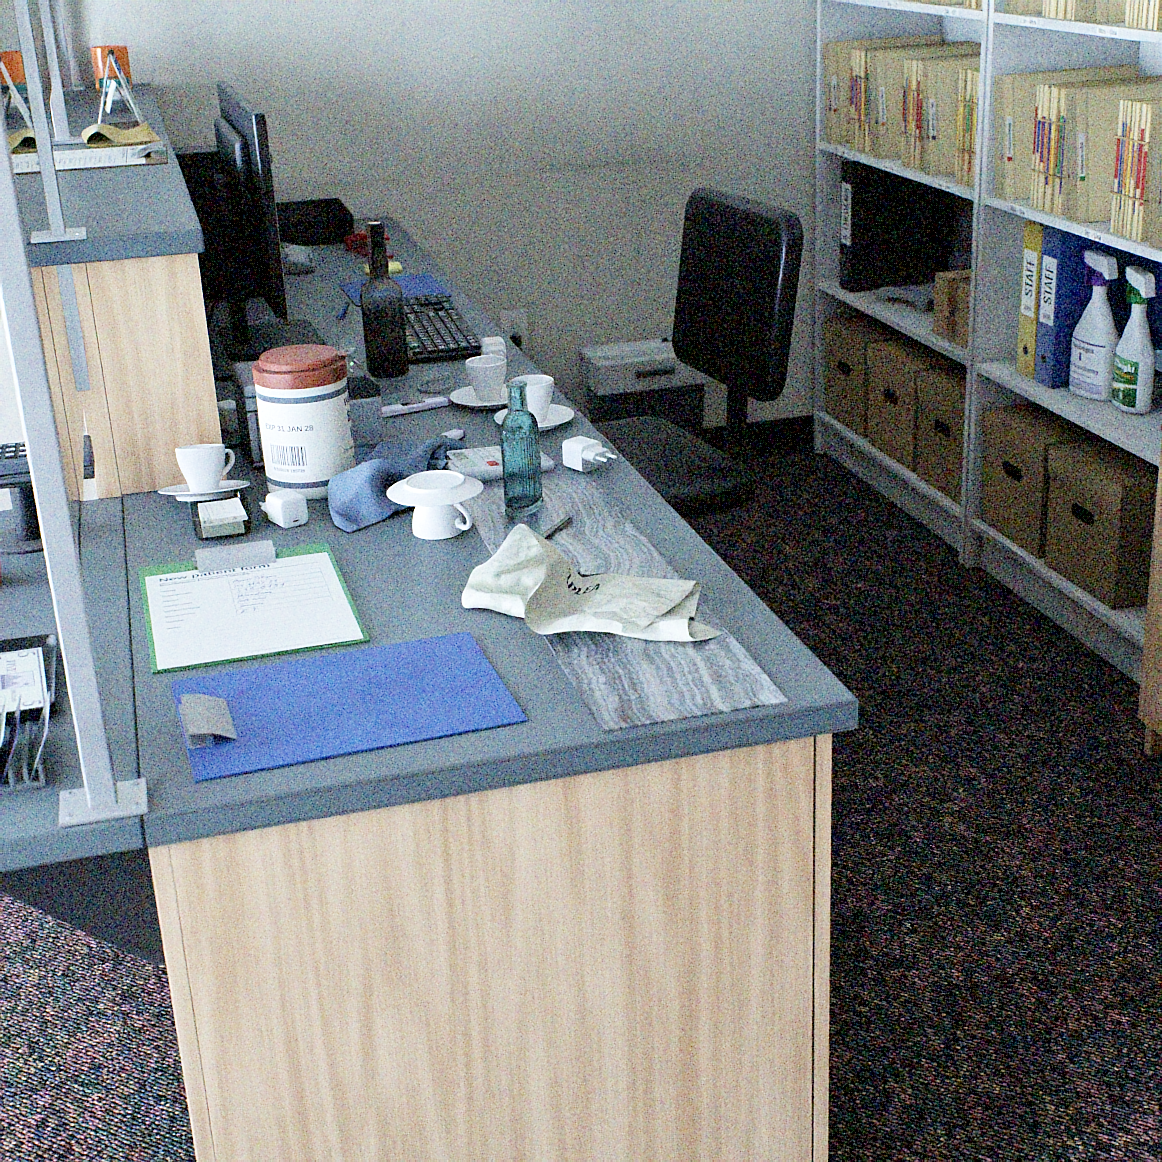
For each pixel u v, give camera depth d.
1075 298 3.483
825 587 3.864
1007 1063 2.315
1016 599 3.755
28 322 1.375
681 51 4.300
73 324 2.257
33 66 2.137
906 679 3.411
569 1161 1.808
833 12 4.327
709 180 4.436
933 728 3.213
